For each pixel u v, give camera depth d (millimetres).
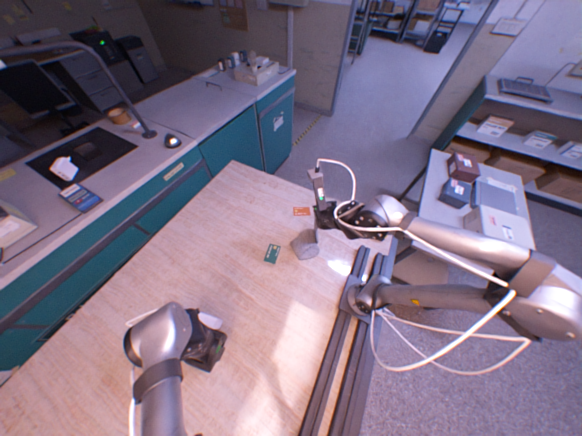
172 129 1068
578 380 1193
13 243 663
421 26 4730
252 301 673
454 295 314
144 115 1147
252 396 533
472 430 1065
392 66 4170
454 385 1175
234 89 1357
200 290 691
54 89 2023
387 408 1114
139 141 1001
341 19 2054
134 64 3232
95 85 2679
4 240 635
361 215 336
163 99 1262
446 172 1201
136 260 751
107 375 553
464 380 1189
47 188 809
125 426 495
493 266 249
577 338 197
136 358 248
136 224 934
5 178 838
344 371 561
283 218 873
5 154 2287
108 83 2789
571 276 214
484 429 1068
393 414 1100
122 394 530
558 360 1250
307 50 2433
